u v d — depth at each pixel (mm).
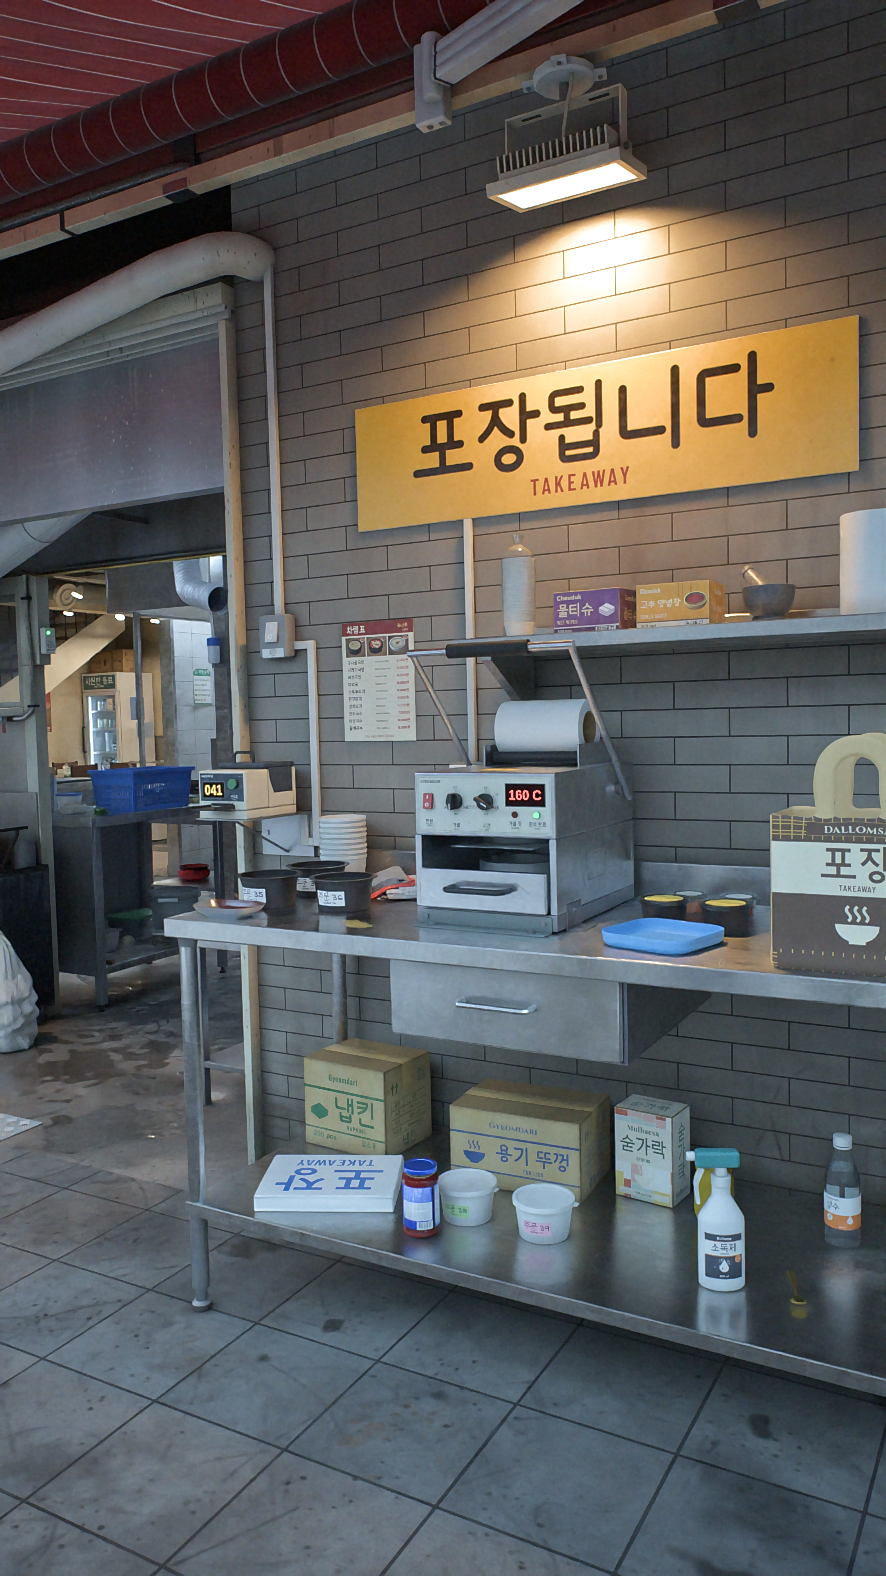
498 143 2536
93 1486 1848
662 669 2430
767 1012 2367
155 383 3149
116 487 3248
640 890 2444
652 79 2355
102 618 13491
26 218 3081
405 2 2390
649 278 2386
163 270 2837
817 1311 1885
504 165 2291
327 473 2824
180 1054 4249
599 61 2290
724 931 2017
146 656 14669
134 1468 1891
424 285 2653
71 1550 1706
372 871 2787
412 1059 2644
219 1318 2360
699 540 2371
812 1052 2326
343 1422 2001
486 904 2109
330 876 2450
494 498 2594
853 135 2171
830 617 1999
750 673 2337
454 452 2637
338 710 2856
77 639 13155
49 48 2403
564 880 2084
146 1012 4880
